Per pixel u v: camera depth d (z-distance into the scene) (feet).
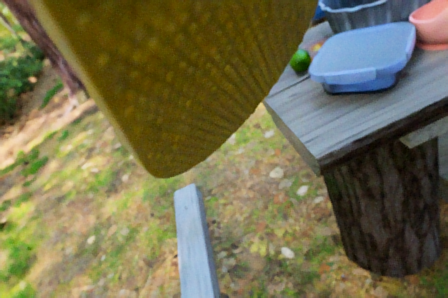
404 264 3.357
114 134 9.995
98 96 0.193
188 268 4.433
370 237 3.163
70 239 6.690
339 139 1.760
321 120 1.955
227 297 4.166
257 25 0.293
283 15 0.333
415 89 1.807
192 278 4.278
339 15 2.368
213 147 0.446
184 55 0.232
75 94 14.098
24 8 12.089
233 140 6.897
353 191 2.795
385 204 2.773
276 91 2.462
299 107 2.163
